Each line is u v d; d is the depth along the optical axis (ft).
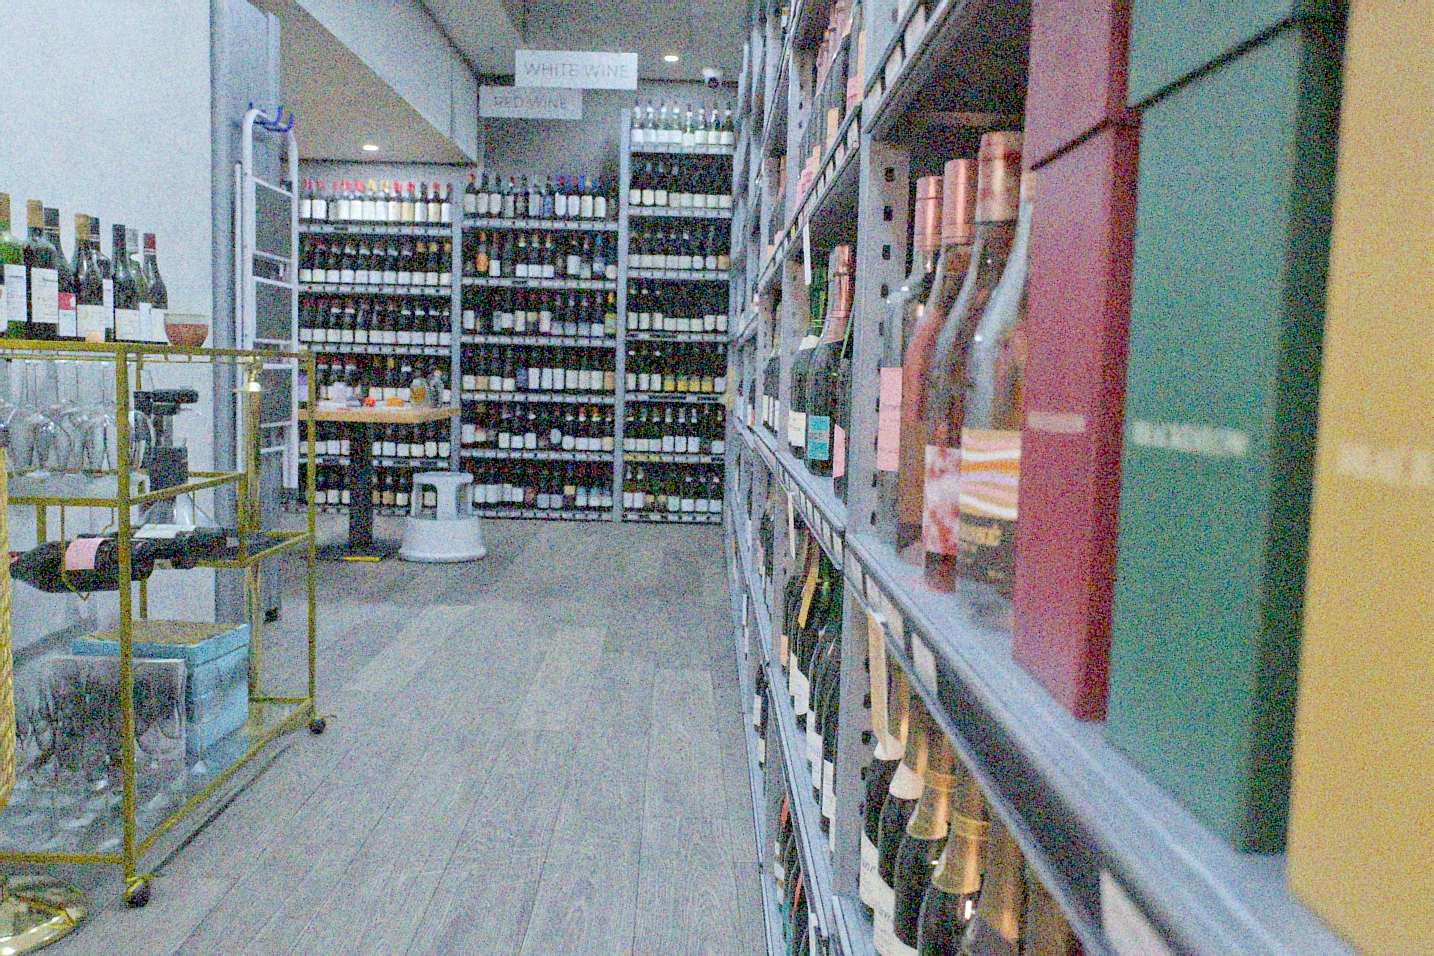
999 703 1.604
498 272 24.294
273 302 13.401
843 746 3.384
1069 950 1.780
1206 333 1.194
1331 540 0.967
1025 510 1.795
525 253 24.292
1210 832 1.163
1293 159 1.049
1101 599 1.516
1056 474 1.642
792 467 5.647
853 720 3.349
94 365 9.793
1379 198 0.911
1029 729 1.491
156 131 10.766
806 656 5.571
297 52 16.609
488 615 15.041
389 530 22.497
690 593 16.928
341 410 18.514
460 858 7.587
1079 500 1.539
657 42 22.725
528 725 10.454
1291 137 1.048
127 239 9.138
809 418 5.235
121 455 6.528
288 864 7.423
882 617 2.672
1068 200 1.622
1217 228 1.176
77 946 6.319
